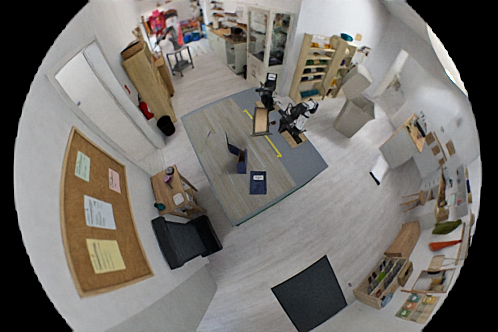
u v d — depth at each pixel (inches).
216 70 121.78
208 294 48.21
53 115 7.31
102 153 24.49
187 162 86.50
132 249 23.13
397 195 78.82
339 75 87.88
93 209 16.61
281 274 65.01
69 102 11.53
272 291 61.38
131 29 52.16
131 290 15.58
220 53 116.48
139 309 13.68
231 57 112.77
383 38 54.49
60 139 10.23
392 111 116.52
